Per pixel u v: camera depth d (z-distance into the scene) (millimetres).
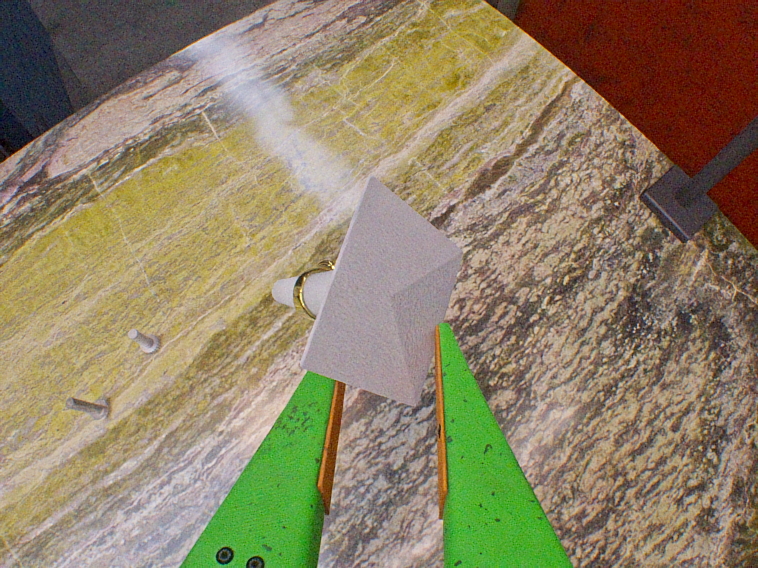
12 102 664
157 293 369
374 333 154
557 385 355
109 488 316
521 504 116
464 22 487
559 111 448
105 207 394
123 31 1648
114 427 332
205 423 336
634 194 418
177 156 414
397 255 158
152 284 372
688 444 342
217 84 445
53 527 304
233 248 385
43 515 306
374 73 455
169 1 1710
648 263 394
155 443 330
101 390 341
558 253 394
